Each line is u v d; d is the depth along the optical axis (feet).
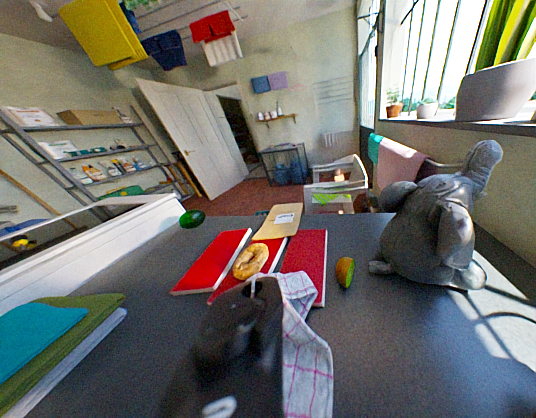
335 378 0.584
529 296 0.723
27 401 0.620
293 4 5.066
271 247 1.216
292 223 1.499
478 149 0.749
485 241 1.024
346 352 0.643
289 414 0.513
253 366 0.232
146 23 4.860
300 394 0.550
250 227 1.579
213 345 0.246
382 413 0.502
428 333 0.659
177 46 4.347
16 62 4.547
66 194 5.187
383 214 1.448
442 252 0.583
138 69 7.418
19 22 4.135
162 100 6.215
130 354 0.748
